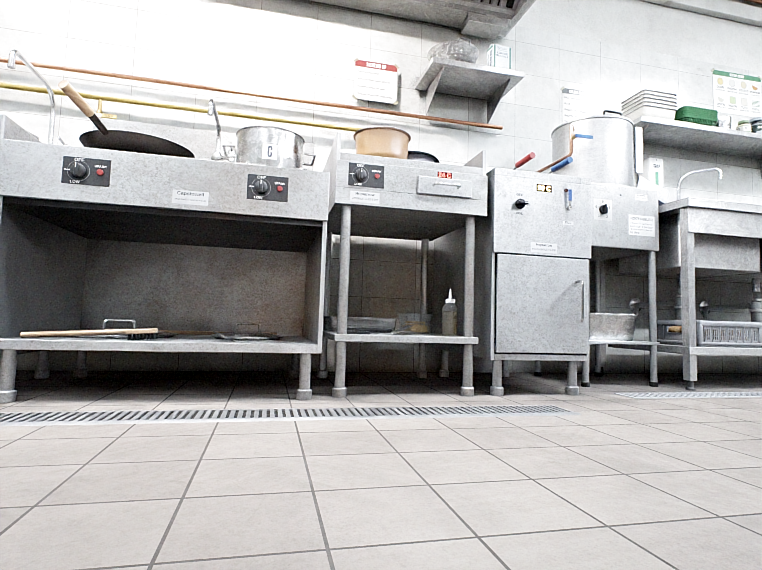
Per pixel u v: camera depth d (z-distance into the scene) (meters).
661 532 0.661
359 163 1.748
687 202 2.222
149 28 2.393
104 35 2.341
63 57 2.290
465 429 1.255
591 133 2.368
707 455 1.071
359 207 1.780
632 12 3.115
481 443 1.116
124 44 2.360
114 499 0.717
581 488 0.829
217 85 2.452
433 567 0.548
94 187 1.479
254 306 2.261
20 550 0.558
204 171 1.561
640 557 0.588
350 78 2.624
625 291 2.946
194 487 0.777
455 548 0.596
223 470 0.866
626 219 2.301
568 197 1.935
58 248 1.830
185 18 2.438
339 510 0.702
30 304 1.636
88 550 0.563
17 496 0.717
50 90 1.956
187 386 1.843
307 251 2.296
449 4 2.601
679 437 1.239
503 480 0.859
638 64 3.096
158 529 0.623
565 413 1.504
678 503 0.773
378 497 0.758
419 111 2.707
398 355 2.574
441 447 1.069
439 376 2.430
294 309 2.304
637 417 1.496
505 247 1.865
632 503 0.766
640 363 2.933
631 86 3.070
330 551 0.579
